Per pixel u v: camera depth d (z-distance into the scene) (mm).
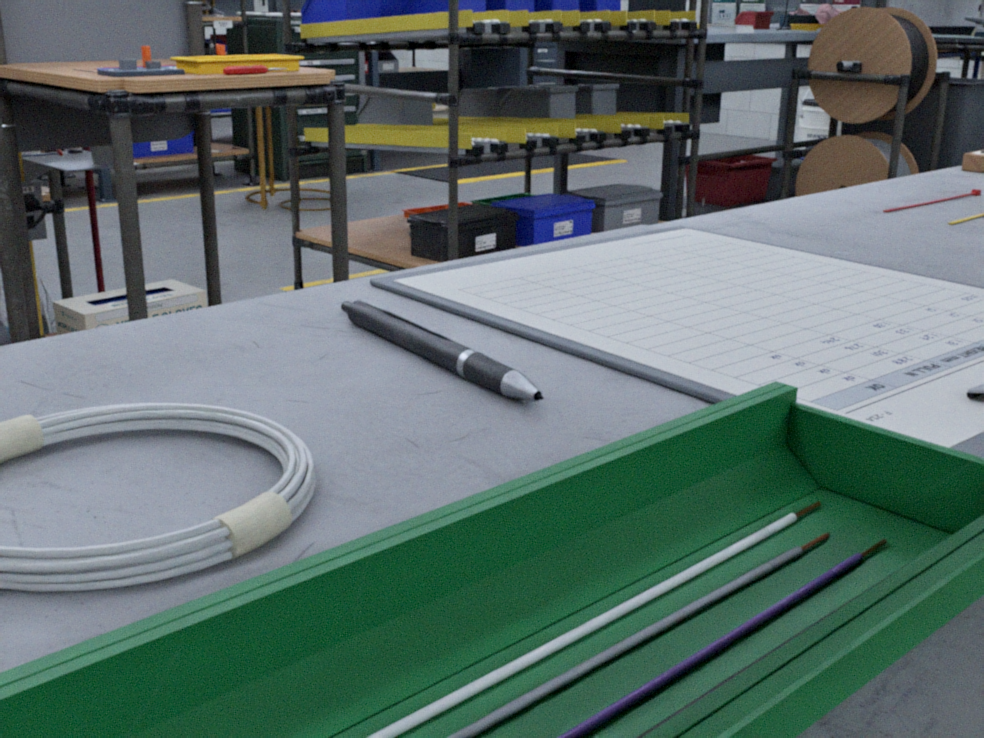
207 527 271
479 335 462
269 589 203
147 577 262
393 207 5649
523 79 7494
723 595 252
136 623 191
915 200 971
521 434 357
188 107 1614
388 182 6412
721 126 8895
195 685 195
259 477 323
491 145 3295
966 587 231
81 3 1939
